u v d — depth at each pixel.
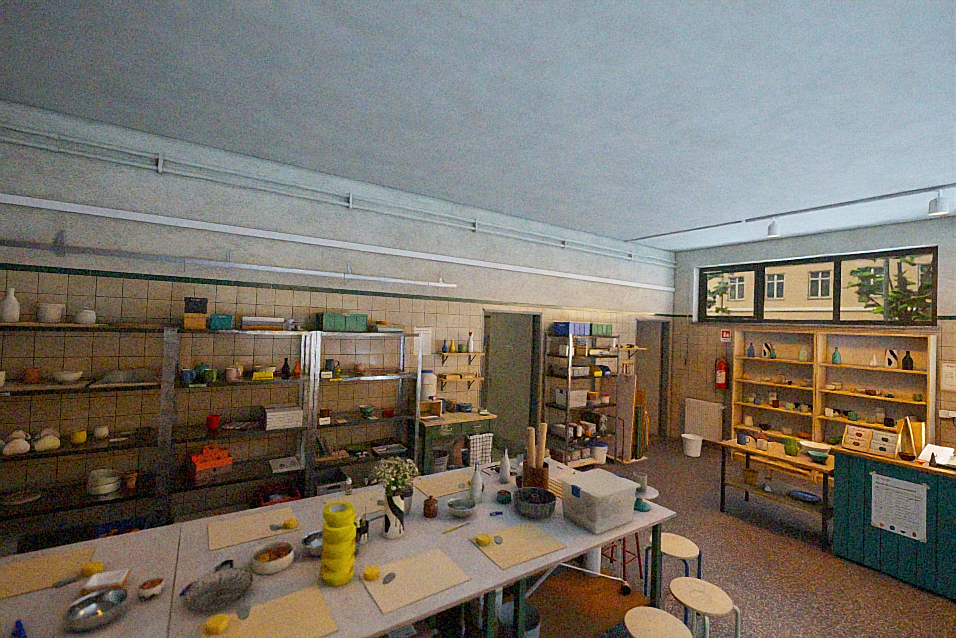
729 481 4.317
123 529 3.074
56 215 2.964
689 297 7.067
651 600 2.499
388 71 2.323
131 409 3.198
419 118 2.846
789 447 3.971
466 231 4.891
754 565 3.341
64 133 2.985
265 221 3.706
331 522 1.698
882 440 3.405
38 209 2.914
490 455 4.572
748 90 2.375
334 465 3.609
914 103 2.447
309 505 2.403
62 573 1.704
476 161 3.563
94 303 3.077
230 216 3.556
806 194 4.083
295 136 3.208
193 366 3.416
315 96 2.616
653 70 2.224
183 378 3.053
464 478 2.899
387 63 2.251
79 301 3.032
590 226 5.696
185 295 3.384
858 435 3.531
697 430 6.734
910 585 3.158
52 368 2.956
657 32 1.940
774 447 4.242
